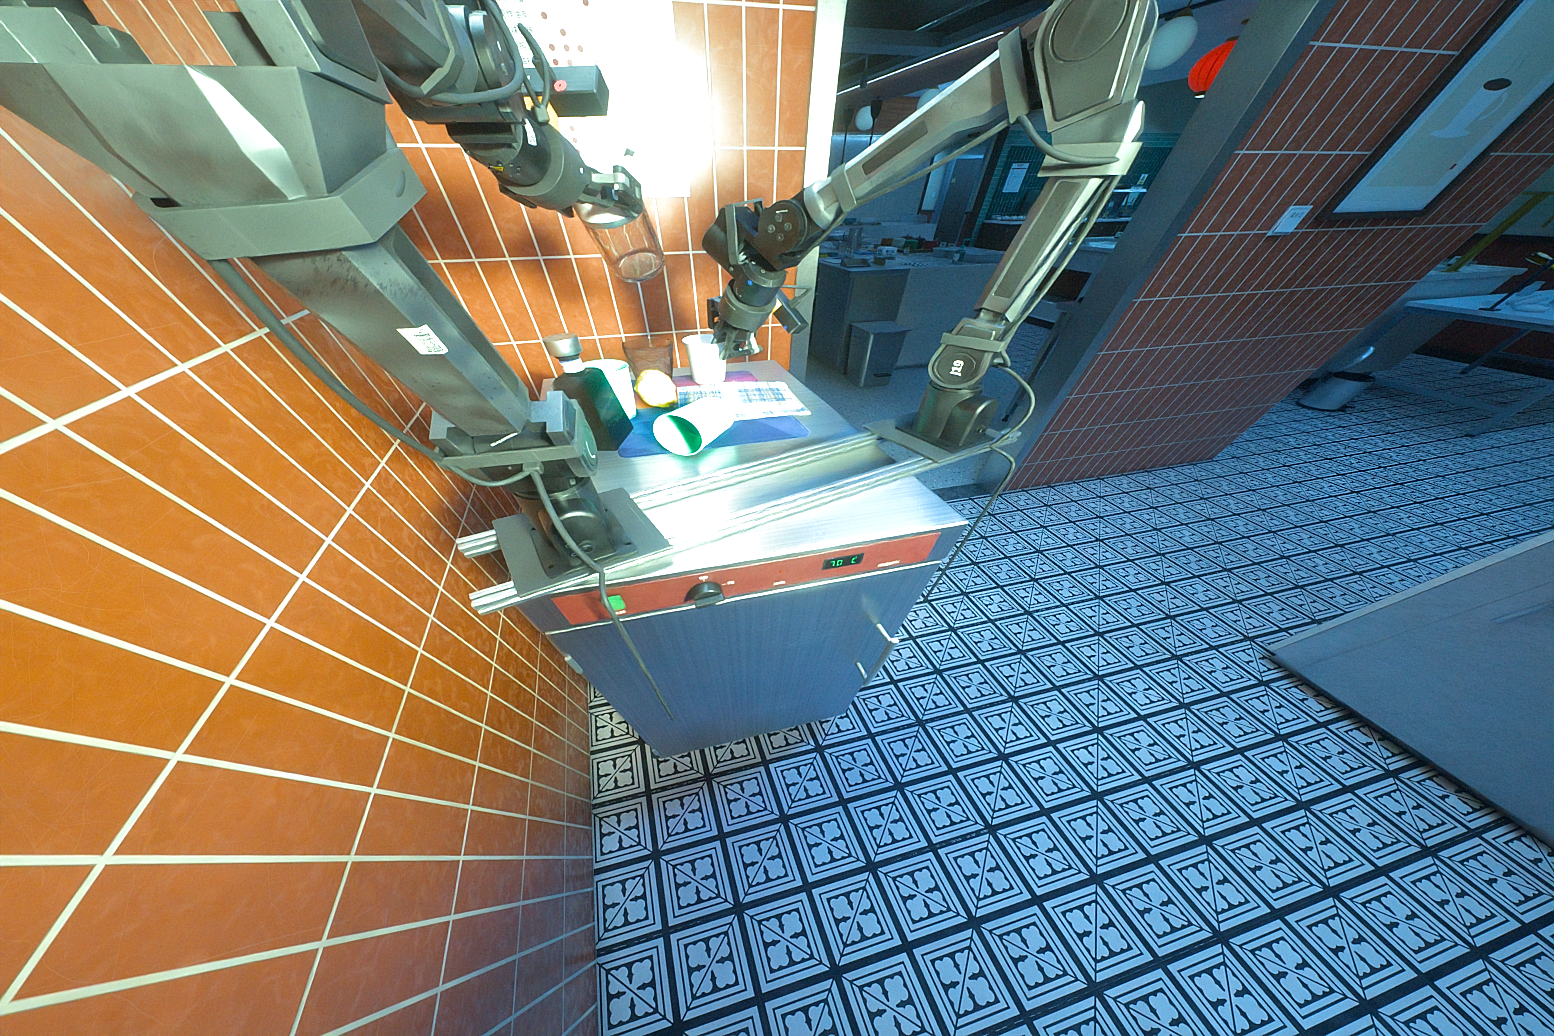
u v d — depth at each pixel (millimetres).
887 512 489
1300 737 1195
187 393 360
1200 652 1416
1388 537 1869
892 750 1177
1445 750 1058
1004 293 431
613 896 938
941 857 988
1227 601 1589
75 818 237
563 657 1173
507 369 249
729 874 966
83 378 293
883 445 2579
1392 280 1629
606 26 721
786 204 470
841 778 1122
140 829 262
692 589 439
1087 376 1655
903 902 926
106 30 117
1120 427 1969
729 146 880
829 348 3507
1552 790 934
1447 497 2103
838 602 560
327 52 115
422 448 266
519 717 811
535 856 730
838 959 858
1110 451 2108
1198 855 987
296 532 430
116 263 333
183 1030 257
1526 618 911
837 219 466
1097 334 1493
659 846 1009
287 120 116
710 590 431
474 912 540
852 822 1044
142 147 114
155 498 317
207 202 128
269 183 124
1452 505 2051
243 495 385
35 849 221
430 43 221
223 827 304
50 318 285
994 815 1053
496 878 605
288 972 320
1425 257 1575
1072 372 1610
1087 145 332
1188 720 1236
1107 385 1722
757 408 701
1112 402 1814
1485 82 1121
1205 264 1376
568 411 296
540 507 353
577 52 736
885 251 3467
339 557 477
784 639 617
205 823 294
